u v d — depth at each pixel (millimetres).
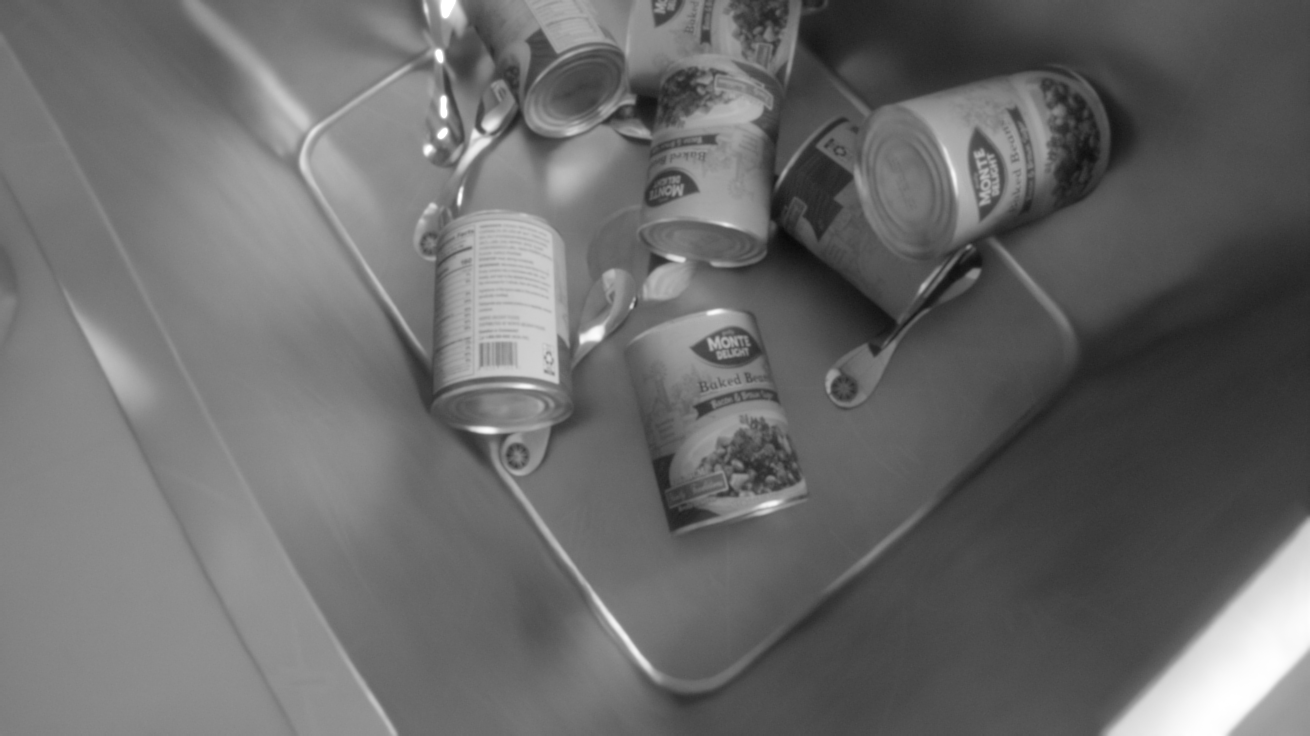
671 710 345
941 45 375
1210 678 131
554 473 409
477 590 238
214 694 134
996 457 398
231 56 382
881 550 394
